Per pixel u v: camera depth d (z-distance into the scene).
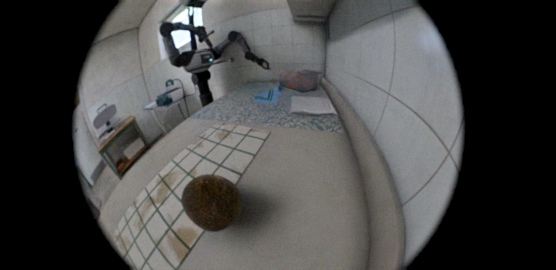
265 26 0.660
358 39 0.195
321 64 0.717
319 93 0.588
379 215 0.080
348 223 0.107
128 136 1.211
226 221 0.089
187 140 0.308
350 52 0.267
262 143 0.277
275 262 0.080
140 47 0.986
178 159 0.235
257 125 0.351
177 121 1.684
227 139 0.298
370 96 0.189
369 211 0.106
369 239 0.071
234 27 0.705
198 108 1.330
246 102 0.527
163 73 1.178
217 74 0.995
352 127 0.247
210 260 0.074
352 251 0.068
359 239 0.079
